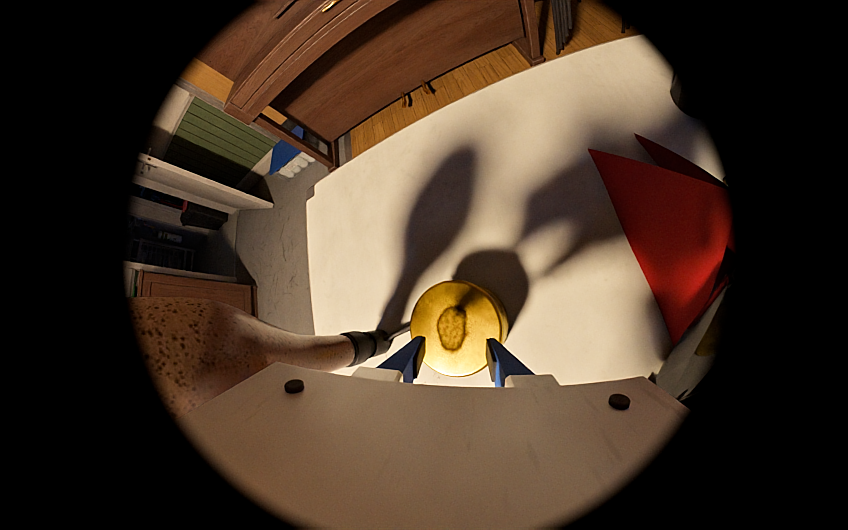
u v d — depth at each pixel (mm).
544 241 201
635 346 152
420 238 256
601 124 192
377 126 1405
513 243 213
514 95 239
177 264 2402
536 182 213
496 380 106
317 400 57
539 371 182
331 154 1476
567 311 182
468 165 248
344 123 1388
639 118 175
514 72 1060
